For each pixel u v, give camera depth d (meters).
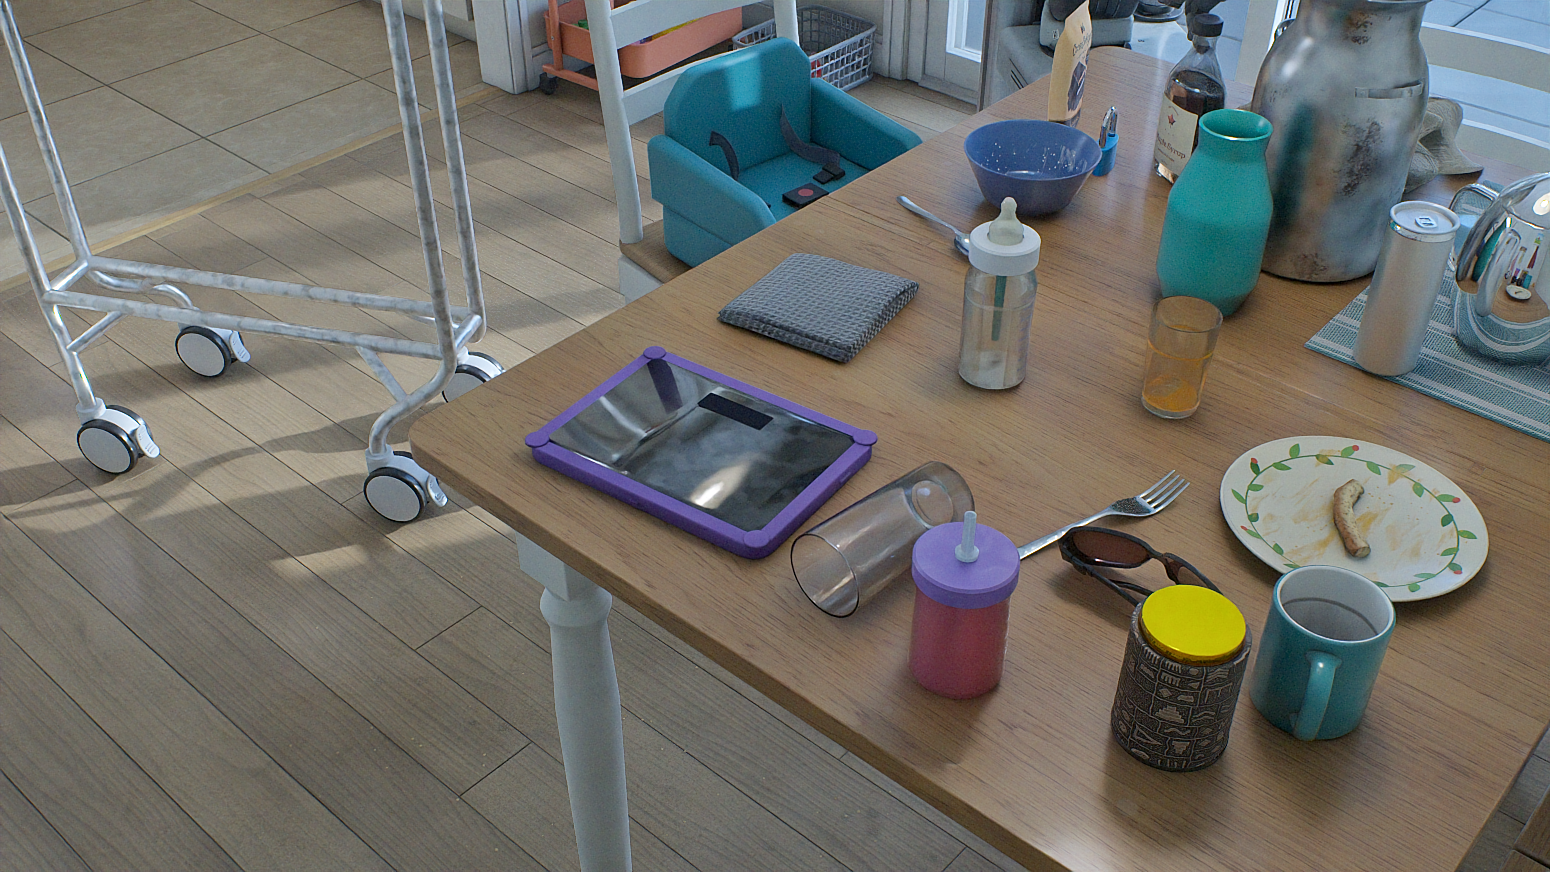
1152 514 1.242
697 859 1.882
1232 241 1.420
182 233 3.166
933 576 1.020
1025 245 1.303
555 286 2.992
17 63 2.322
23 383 2.722
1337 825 0.986
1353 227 1.489
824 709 1.068
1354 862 0.962
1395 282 1.337
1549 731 2.050
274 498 2.456
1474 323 1.398
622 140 2.140
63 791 1.969
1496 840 1.904
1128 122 1.844
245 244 3.128
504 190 3.320
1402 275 1.329
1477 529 1.201
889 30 3.733
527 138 3.530
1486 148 2.045
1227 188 1.400
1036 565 1.191
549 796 1.962
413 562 2.330
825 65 3.623
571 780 1.597
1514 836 1.909
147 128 3.575
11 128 3.575
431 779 1.985
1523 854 1.350
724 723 2.063
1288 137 1.459
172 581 2.296
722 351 1.437
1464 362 1.417
